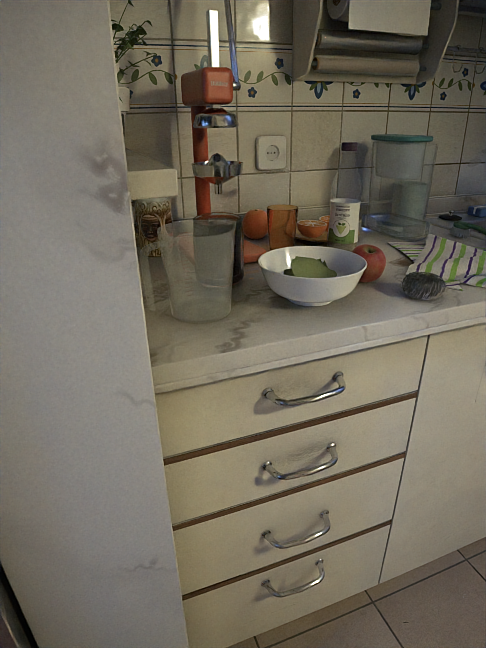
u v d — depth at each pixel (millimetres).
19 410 437
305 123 1127
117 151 374
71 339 427
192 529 753
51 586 547
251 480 755
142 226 949
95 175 376
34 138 348
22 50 321
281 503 809
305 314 688
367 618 1113
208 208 1009
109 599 594
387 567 1054
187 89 877
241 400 675
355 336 652
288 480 789
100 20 331
